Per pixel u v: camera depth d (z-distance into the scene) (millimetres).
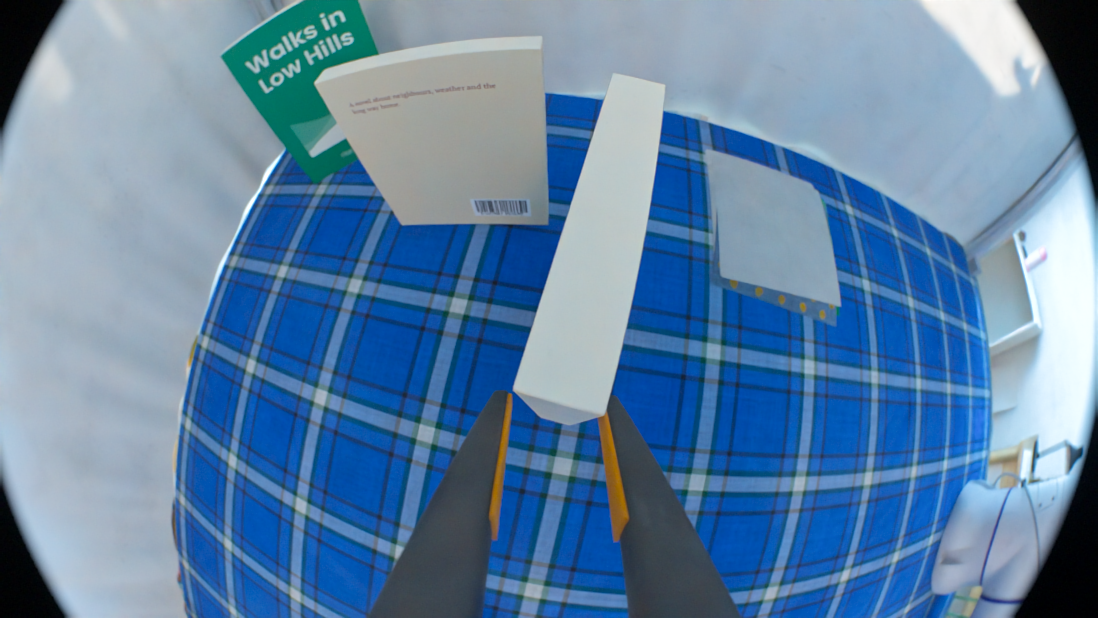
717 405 267
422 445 266
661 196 338
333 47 234
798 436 250
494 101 193
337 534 236
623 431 84
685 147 362
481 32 331
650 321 294
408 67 165
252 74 202
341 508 245
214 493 240
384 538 237
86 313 124
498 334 296
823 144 342
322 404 278
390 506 248
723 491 241
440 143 229
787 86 286
